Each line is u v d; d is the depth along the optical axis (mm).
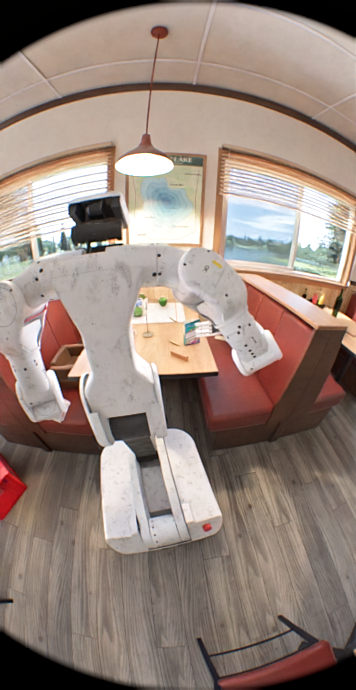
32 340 336
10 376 677
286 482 981
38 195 931
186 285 345
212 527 581
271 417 1036
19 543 402
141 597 375
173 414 1489
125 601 338
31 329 332
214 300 357
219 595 412
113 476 693
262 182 1177
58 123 599
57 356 1016
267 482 997
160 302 1476
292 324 904
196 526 557
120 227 307
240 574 511
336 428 1325
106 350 379
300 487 935
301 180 1160
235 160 1055
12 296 243
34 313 323
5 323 252
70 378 745
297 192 1238
